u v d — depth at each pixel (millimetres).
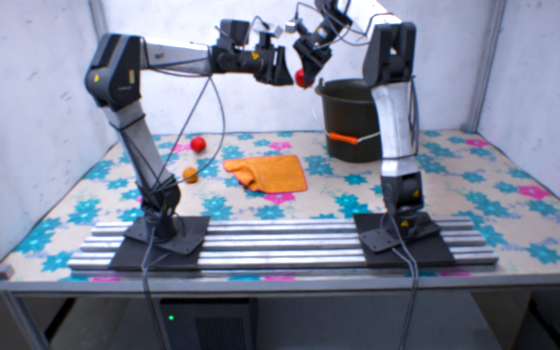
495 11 1336
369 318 1512
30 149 1018
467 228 923
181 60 755
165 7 1371
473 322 1475
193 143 1387
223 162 1353
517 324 1732
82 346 1684
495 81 1421
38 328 960
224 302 1186
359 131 1250
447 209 1054
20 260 898
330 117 1285
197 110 1575
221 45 863
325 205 1089
